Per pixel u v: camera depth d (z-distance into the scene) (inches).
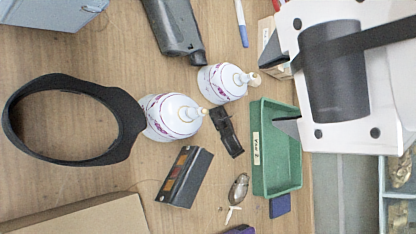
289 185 25.26
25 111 8.21
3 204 7.74
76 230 8.17
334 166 25.75
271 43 5.50
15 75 7.98
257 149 19.51
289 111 25.18
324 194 26.58
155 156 12.63
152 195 12.47
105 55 10.47
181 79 14.05
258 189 19.72
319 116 3.89
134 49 11.60
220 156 16.93
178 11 12.52
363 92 3.72
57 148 9.01
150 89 12.37
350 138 4.43
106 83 10.53
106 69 10.52
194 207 14.89
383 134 3.95
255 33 20.49
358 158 24.43
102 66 10.37
